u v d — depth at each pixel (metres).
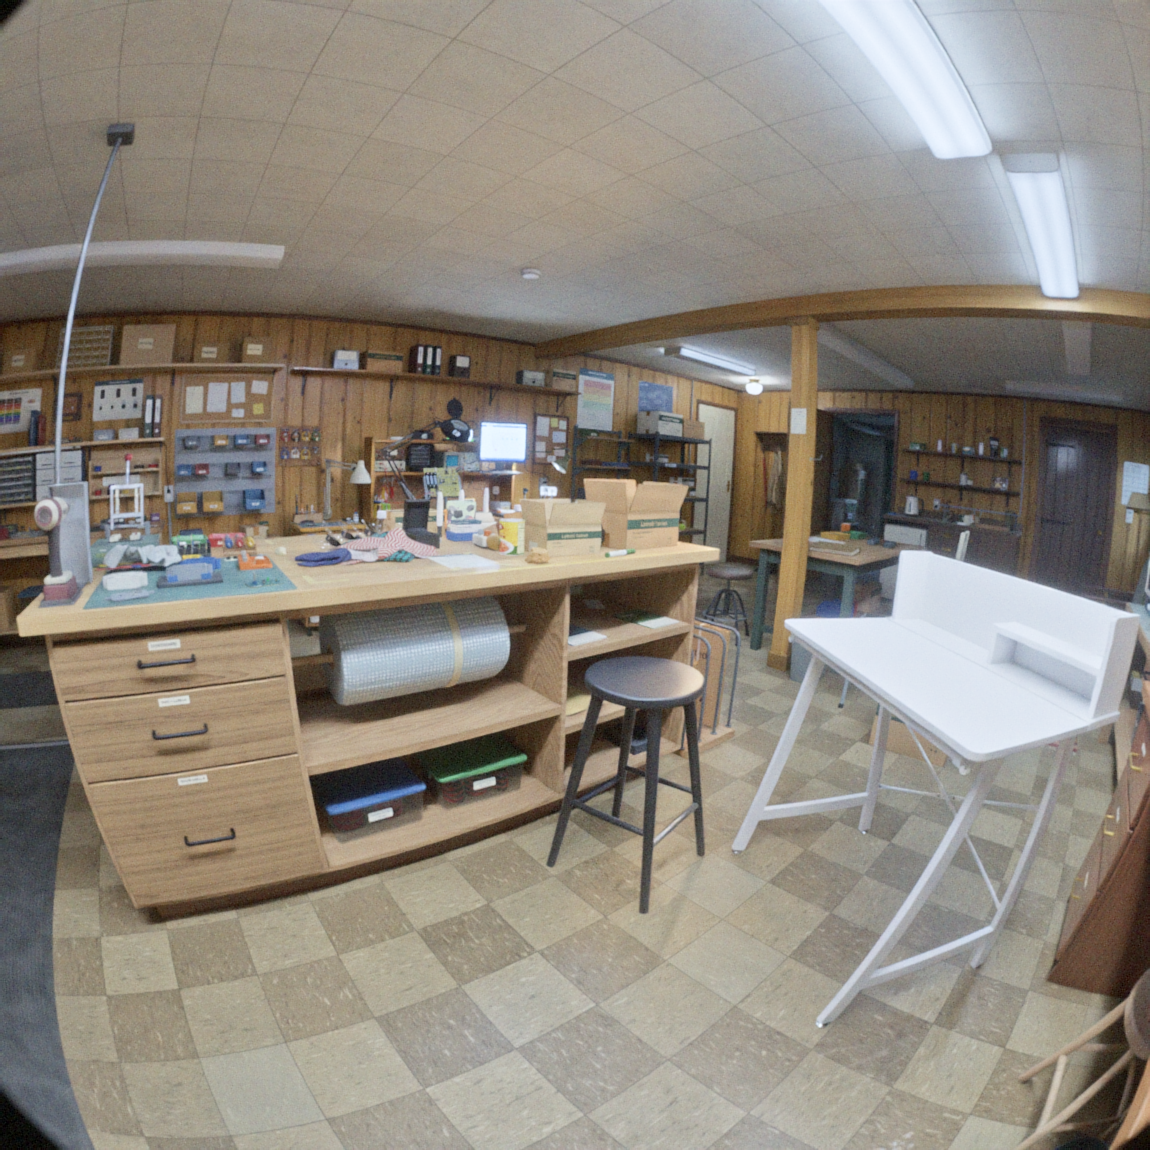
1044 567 4.355
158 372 2.941
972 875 1.300
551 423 5.253
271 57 0.835
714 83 1.116
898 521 5.626
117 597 0.868
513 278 3.071
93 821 1.203
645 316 3.859
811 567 3.382
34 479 2.352
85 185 1.061
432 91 1.171
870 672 1.104
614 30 0.919
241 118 1.083
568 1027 0.924
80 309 2.310
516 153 1.596
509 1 0.798
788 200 1.792
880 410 5.676
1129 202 0.879
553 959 1.145
